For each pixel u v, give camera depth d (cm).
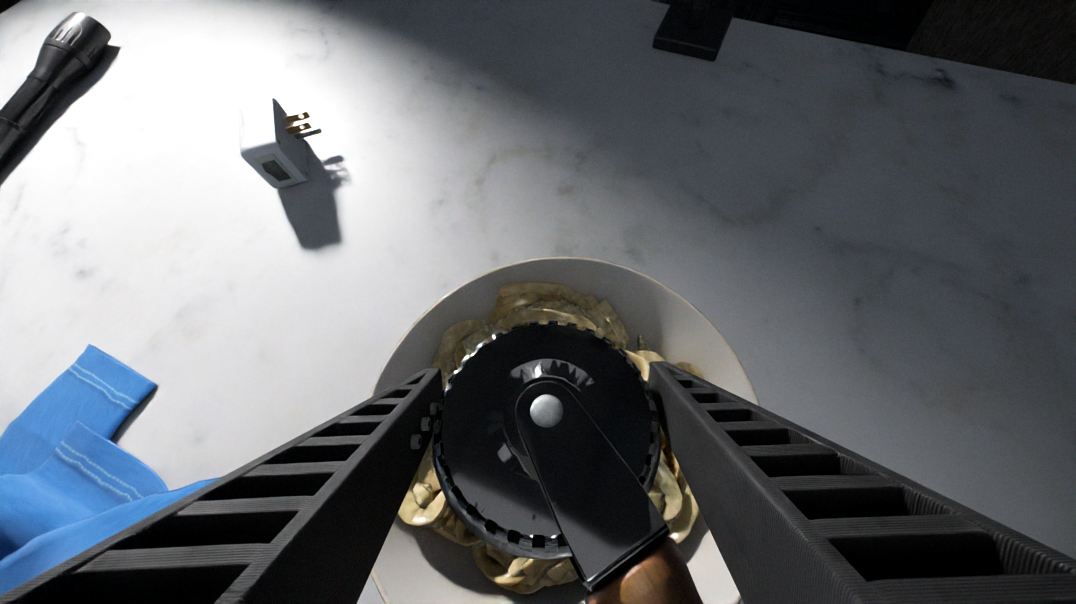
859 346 26.8
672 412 9.6
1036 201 30.8
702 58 38.8
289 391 27.2
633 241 30.9
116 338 29.4
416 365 23.0
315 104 38.7
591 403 10.2
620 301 24.6
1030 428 24.3
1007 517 22.5
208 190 34.8
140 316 30.0
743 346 27.1
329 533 5.6
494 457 9.4
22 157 37.4
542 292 24.7
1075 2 56.9
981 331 26.8
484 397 10.1
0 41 44.9
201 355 28.6
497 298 24.7
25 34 45.3
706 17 39.7
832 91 36.4
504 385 10.4
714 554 18.8
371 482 6.9
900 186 31.9
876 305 27.9
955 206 30.9
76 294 31.1
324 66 41.0
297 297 30.1
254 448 25.8
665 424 10.2
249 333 29.1
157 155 36.8
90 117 39.3
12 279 31.9
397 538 19.5
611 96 37.4
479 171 34.4
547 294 24.7
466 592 19.3
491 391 10.2
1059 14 58.9
